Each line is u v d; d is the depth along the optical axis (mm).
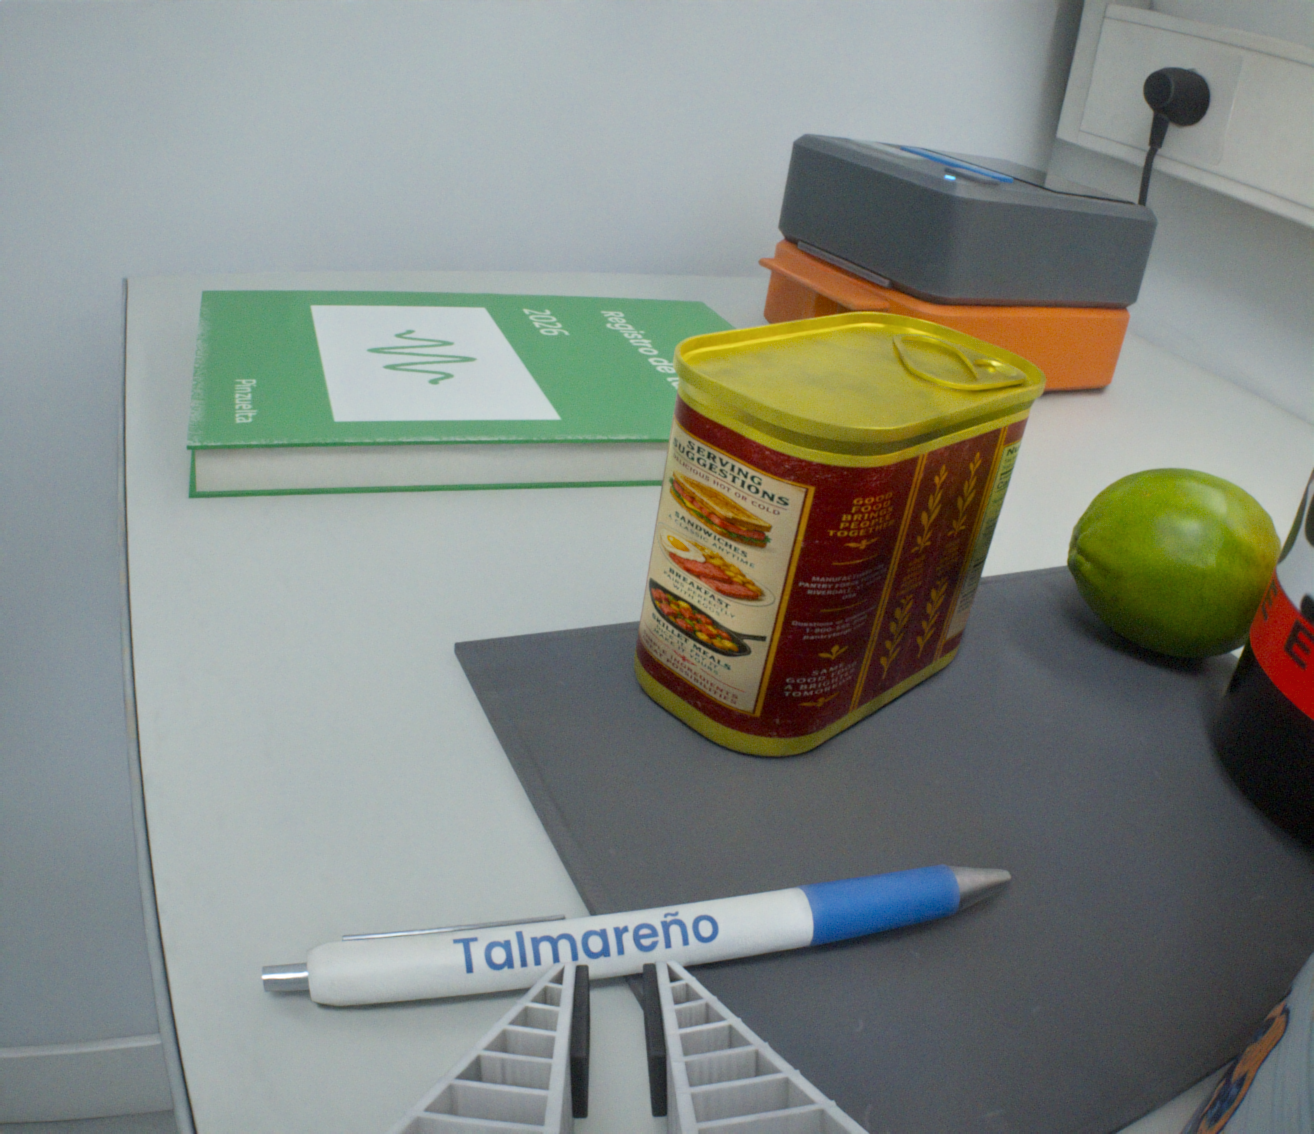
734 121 672
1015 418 257
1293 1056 123
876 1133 163
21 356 549
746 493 225
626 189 664
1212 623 291
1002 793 250
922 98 720
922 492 236
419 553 316
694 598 243
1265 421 597
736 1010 184
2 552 593
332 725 241
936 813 240
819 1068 174
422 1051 169
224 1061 159
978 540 272
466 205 626
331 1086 159
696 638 245
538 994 148
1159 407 578
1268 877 230
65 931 736
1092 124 689
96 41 490
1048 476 451
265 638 267
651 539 346
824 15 660
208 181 554
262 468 331
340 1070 162
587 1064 138
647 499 371
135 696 244
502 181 628
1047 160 792
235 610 275
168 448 353
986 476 259
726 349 252
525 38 592
